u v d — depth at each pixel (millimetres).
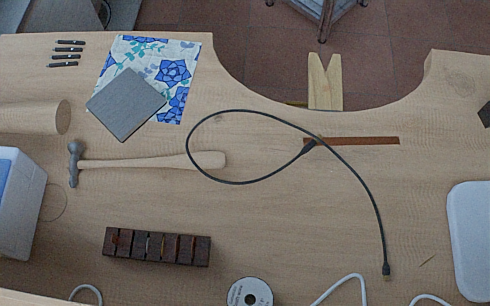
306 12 1715
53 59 698
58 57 694
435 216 564
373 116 634
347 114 636
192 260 538
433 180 587
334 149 612
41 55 706
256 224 568
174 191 591
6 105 616
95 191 594
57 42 709
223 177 598
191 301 527
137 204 584
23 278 540
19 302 325
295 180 594
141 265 548
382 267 532
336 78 669
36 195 563
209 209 579
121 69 682
